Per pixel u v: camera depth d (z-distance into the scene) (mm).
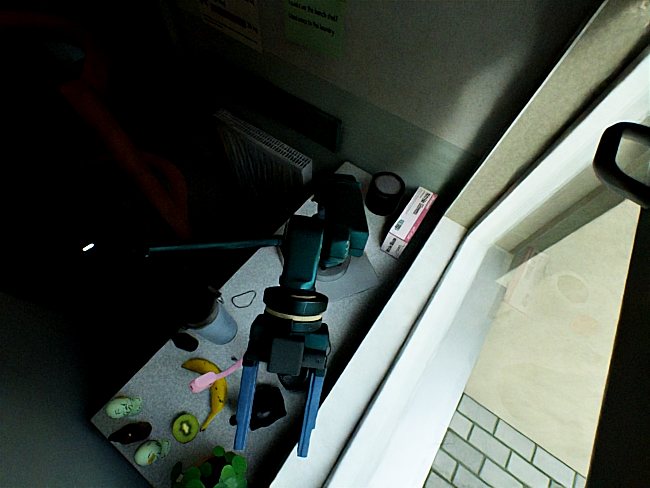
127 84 1699
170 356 736
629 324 98
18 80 1162
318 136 1102
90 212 362
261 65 1039
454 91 721
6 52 2523
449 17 619
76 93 776
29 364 740
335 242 284
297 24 836
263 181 1468
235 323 751
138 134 2177
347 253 296
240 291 831
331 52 838
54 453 545
